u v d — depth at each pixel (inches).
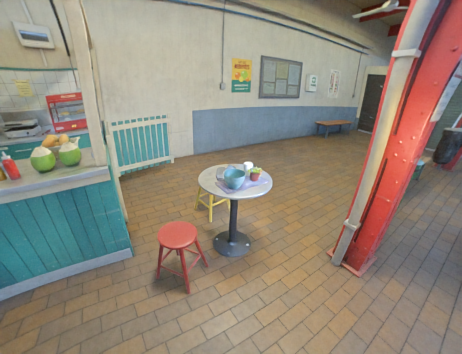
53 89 98.94
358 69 241.30
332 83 223.50
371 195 55.51
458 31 34.05
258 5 134.56
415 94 40.68
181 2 112.80
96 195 55.65
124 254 68.07
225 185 61.71
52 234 52.16
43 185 45.10
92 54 100.91
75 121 97.51
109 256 65.10
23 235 47.99
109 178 55.51
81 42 39.78
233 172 62.75
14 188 41.83
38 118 100.12
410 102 41.85
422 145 46.59
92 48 99.68
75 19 37.64
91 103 46.15
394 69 40.41
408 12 38.63
